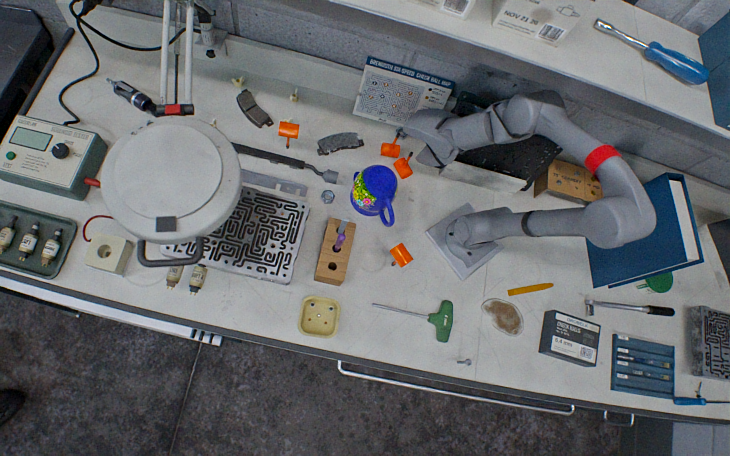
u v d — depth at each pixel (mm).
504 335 946
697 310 1000
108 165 510
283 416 1633
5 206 818
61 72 945
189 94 573
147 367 1594
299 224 878
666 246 814
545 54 559
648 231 535
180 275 807
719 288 1109
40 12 966
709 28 627
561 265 1031
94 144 839
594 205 546
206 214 514
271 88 1036
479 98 920
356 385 1723
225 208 524
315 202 962
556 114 622
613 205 523
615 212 517
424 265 963
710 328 979
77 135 833
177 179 509
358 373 911
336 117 1044
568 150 596
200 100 989
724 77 583
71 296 797
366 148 1032
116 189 494
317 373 1709
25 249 783
